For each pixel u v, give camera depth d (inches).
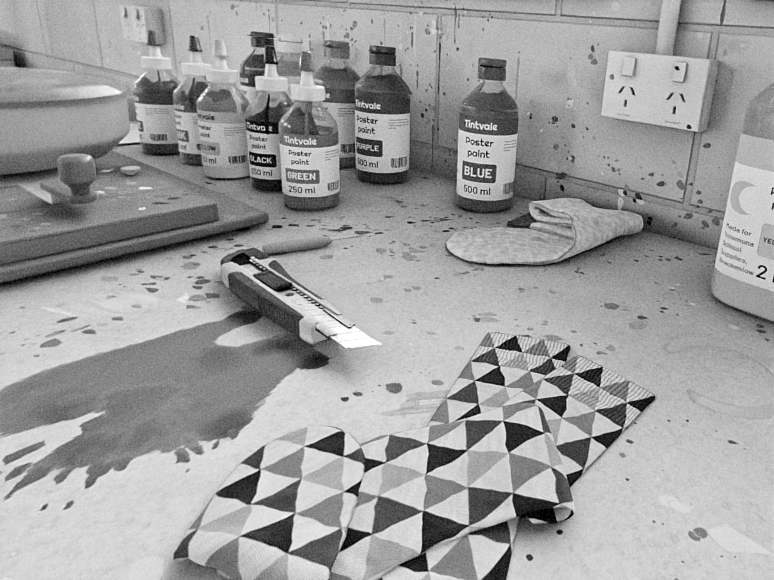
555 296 17.23
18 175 20.12
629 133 24.49
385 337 13.93
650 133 23.95
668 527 9.09
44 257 14.95
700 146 22.86
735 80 21.56
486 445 9.89
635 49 23.53
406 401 11.55
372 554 7.88
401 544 8.09
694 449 10.99
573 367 13.23
